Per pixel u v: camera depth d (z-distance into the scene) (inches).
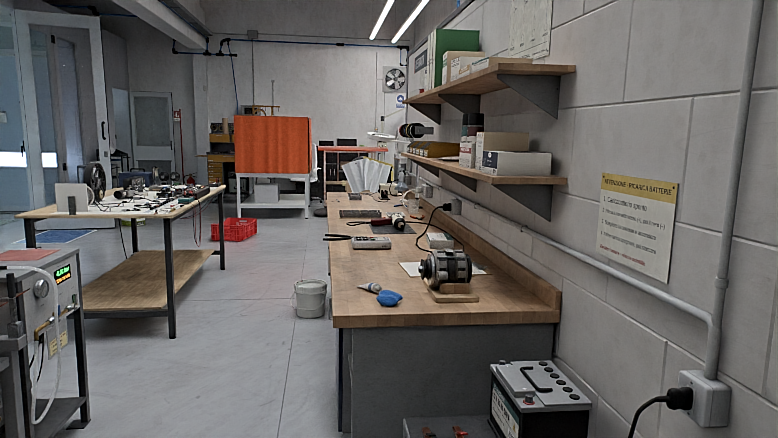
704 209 40.87
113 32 428.54
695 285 41.87
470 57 84.03
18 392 73.29
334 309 63.50
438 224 124.28
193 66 436.01
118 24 428.05
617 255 52.36
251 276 210.23
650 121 47.48
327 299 183.19
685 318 43.04
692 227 42.29
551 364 59.22
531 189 66.71
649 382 47.77
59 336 87.92
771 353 35.01
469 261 69.25
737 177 36.93
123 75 423.73
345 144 446.43
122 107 437.47
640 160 48.94
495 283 75.94
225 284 198.81
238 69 444.27
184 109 444.19
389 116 465.71
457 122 115.09
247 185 420.91
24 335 72.74
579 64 60.49
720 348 39.37
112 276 175.29
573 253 59.84
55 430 92.63
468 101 97.49
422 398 65.37
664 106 45.57
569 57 62.92
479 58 84.35
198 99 440.54
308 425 104.93
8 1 272.86
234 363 132.01
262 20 440.45
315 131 460.02
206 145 447.14
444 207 112.17
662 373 46.00
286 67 448.64
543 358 66.51
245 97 448.50
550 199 67.23
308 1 442.43
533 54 73.24
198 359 134.02
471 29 104.32
